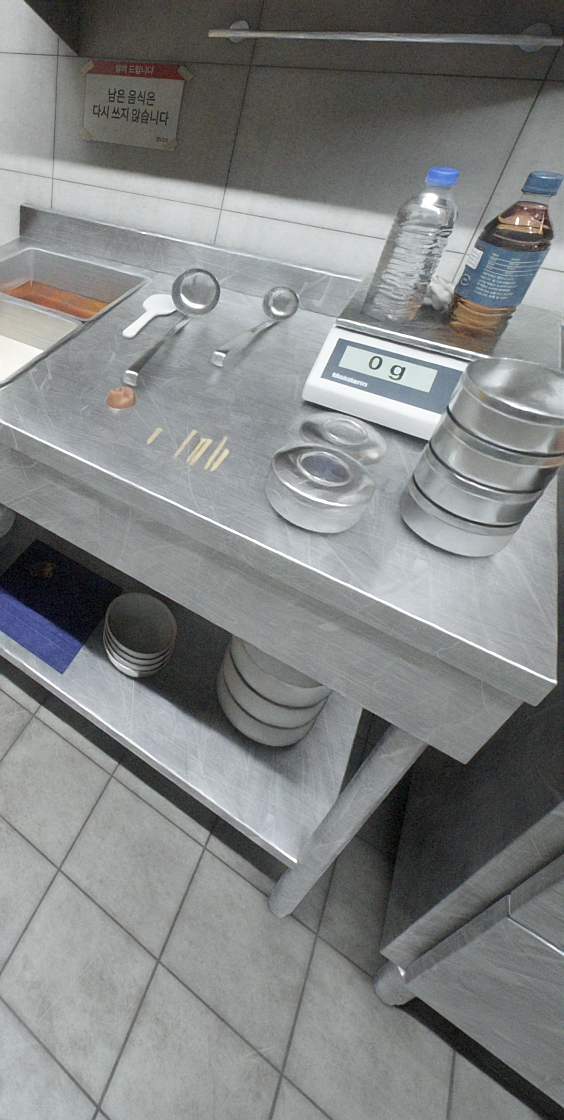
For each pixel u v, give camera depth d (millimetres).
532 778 679
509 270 738
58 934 1012
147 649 1164
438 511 611
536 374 586
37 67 1261
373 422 825
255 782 1028
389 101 918
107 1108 854
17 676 1397
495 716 576
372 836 1126
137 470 747
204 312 1090
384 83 913
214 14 1013
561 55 786
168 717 1121
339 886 1064
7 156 1412
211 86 1066
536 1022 717
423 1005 938
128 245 1290
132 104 1167
